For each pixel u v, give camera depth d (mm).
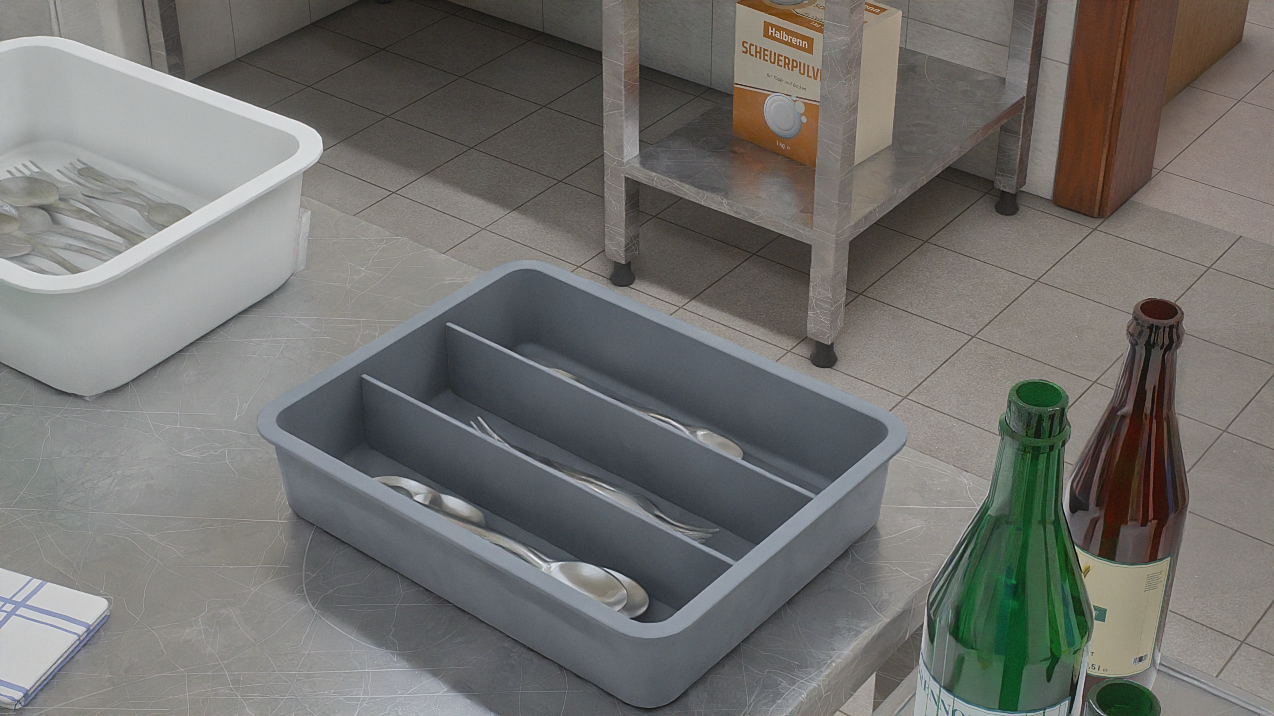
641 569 1215
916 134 3101
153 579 1244
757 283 3172
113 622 1212
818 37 2896
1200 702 1180
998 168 3306
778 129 3028
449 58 3846
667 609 1212
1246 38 3904
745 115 3063
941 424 2858
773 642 1194
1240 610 2527
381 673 1174
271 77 3782
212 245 1426
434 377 1381
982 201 3383
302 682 1168
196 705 1153
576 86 3745
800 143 3009
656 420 1274
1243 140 3558
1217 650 2467
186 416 1387
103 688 1164
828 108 2743
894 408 2891
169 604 1225
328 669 1177
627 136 3014
